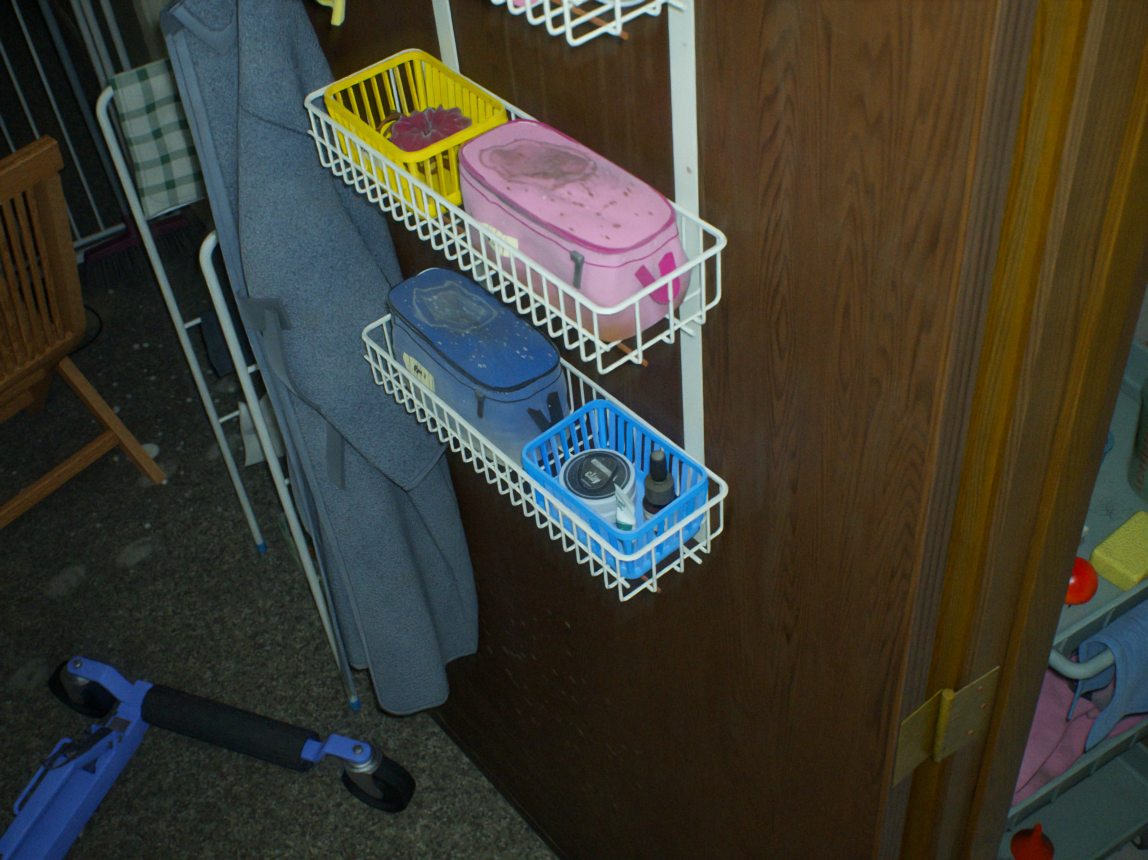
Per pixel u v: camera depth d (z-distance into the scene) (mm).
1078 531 1122
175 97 2132
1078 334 936
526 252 1025
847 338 948
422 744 2445
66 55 3197
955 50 745
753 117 909
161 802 2407
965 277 832
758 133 913
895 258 867
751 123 914
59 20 4475
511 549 1699
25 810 2231
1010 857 2103
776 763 1392
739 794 1510
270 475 2960
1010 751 1296
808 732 1299
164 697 2413
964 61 744
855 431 995
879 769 1223
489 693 2098
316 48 1320
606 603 1540
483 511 1711
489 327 1276
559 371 1246
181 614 2706
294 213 1358
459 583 1830
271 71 1270
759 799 1472
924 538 995
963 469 1031
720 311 1057
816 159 880
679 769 1617
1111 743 1777
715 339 1083
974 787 1336
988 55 728
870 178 849
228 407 3127
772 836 1495
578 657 1701
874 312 910
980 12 719
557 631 1715
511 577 1751
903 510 997
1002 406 965
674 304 1018
